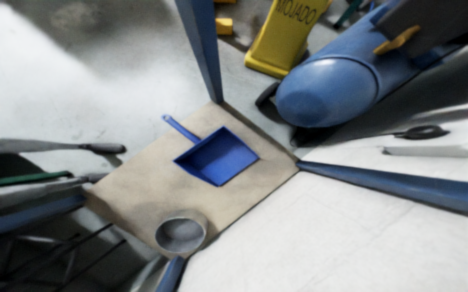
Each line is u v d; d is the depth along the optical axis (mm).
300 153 541
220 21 525
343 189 246
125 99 550
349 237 173
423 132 188
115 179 352
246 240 298
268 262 217
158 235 337
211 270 288
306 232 219
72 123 537
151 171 359
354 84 219
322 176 320
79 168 546
